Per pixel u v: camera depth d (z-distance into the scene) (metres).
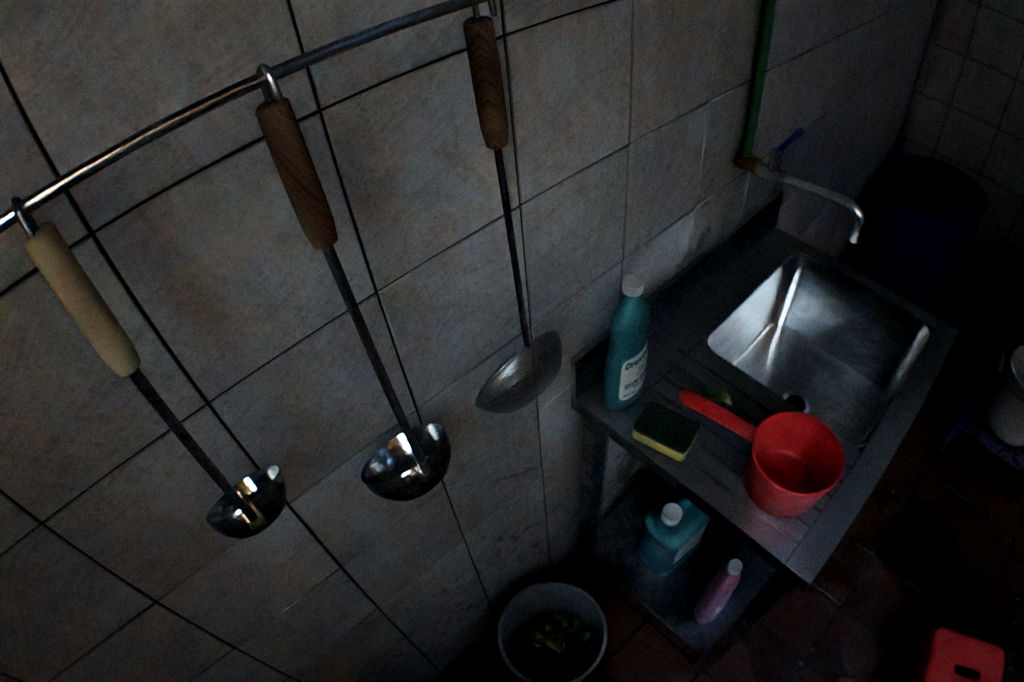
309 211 0.364
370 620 0.952
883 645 1.258
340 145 0.455
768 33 0.773
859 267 1.969
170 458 0.495
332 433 0.638
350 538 0.774
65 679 0.517
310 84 0.407
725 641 1.094
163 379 0.450
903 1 1.213
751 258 1.188
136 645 0.578
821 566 0.741
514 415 0.904
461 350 0.722
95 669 0.546
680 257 1.019
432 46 0.459
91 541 0.469
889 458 0.838
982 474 1.564
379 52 0.430
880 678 1.232
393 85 0.457
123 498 0.476
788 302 1.295
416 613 1.067
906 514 1.526
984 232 1.785
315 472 0.652
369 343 0.457
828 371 1.241
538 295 0.773
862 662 1.271
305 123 0.422
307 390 0.578
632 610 1.465
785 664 1.308
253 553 0.648
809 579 0.731
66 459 0.413
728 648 1.102
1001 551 1.383
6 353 0.337
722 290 1.130
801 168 1.240
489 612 1.363
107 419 0.427
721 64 0.776
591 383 0.993
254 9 0.343
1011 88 1.421
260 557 0.661
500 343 0.772
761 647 1.347
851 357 1.228
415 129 0.498
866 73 1.256
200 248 0.416
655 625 1.431
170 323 0.430
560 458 1.125
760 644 1.355
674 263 1.014
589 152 0.683
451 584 1.102
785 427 0.835
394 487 0.586
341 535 0.755
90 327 0.294
